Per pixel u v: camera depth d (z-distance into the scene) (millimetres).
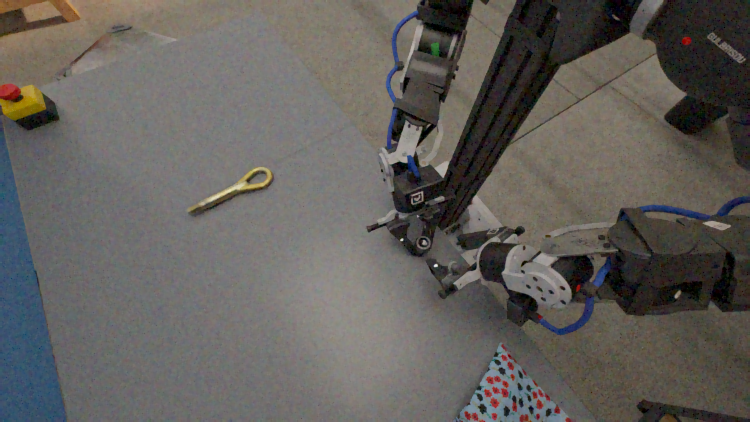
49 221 615
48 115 709
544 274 315
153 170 673
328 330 538
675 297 289
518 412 457
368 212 640
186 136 715
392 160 461
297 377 506
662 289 283
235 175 672
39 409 448
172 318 541
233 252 596
